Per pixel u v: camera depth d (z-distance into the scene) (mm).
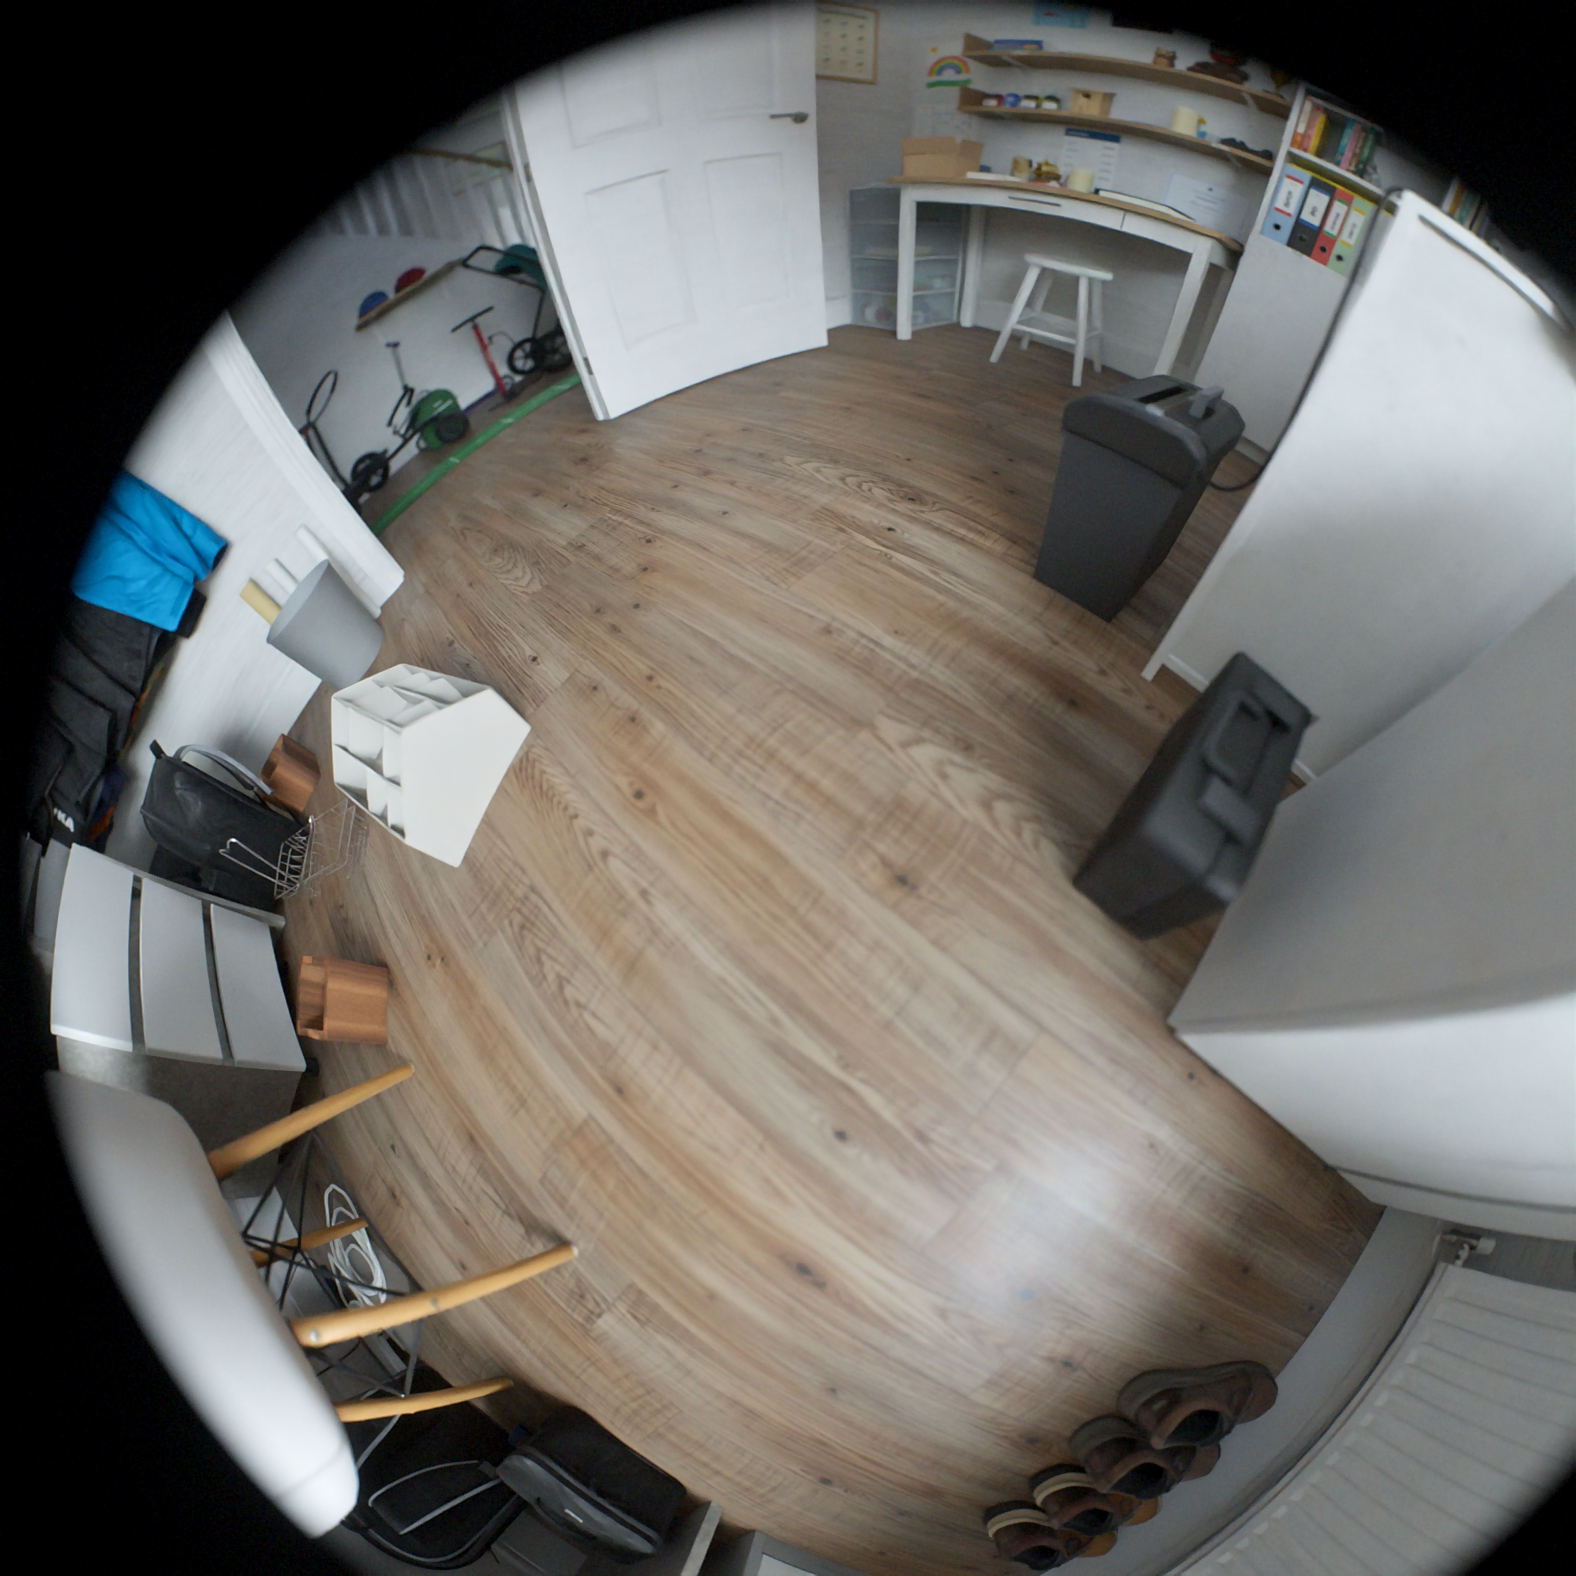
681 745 661
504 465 988
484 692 545
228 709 440
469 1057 524
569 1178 492
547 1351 400
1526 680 181
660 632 722
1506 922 161
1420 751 329
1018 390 1052
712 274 703
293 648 487
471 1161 480
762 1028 562
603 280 540
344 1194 407
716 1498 334
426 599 789
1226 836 415
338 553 570
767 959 585
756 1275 475
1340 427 236
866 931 598
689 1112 530
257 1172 278
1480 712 243
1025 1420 412
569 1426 322
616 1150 509
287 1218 341
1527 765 172
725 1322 451
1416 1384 171
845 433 922
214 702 380
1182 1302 464
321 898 569
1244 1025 410
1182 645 627
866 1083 549
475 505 915
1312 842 482
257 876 446
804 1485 362
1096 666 720
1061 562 705
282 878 514
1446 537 230
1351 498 290
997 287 1101
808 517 810
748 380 1063
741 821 631
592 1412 371
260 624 438
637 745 661
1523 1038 131
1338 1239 474
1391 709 432
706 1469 358
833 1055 557
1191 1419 361
